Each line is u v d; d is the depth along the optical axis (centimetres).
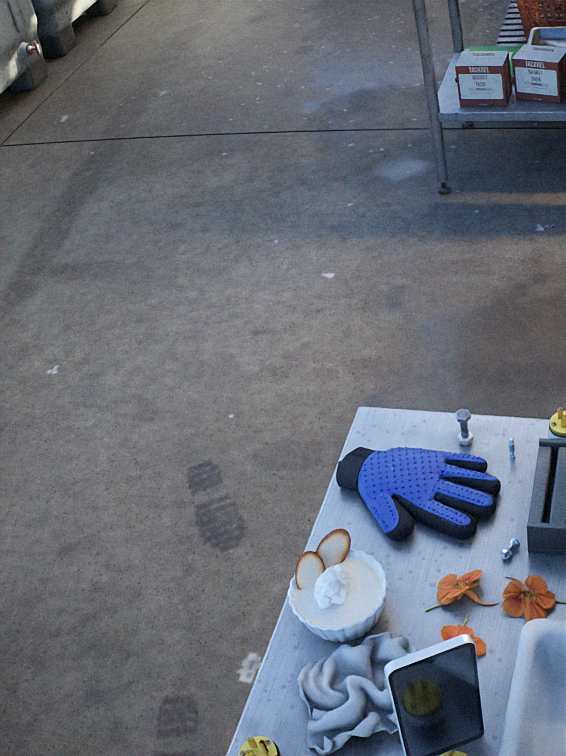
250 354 283.5
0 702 210.1
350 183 343.3
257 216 339.1
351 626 98.0
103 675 210.9
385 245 310.7
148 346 296.2
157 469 256.0
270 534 232.0
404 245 308.7
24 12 453.6
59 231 360.3
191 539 235.7
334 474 120.0
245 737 95.5
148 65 465.5
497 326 271.1
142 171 382.1
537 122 351.1
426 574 106.1
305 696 95.6
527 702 87.4
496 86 298.1
